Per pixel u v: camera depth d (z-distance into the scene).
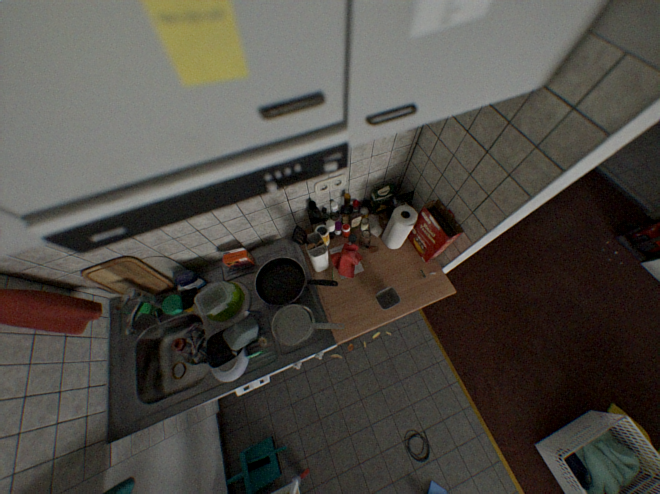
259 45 0.256
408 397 1.668
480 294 1.973
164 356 1.142
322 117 0.363
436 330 1.858
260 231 1.125
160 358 1.128
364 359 1.781
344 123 0.405
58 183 0.298
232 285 1.072
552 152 0.538
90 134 0.266
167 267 1.054
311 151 0.389
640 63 0.377
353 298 1.097
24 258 0.744
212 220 0.929
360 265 1.167
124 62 0.227
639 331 1.816
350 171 0.996
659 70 0.363
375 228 1.207
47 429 0.731
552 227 2.232
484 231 0.816
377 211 1.271
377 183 1.155
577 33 0.412
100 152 0.286
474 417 1.607
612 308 1.896
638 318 1.857
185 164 0.343
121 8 0.198
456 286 2.008
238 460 1.539
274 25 0.246
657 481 1.348
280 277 1.125
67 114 0.244
